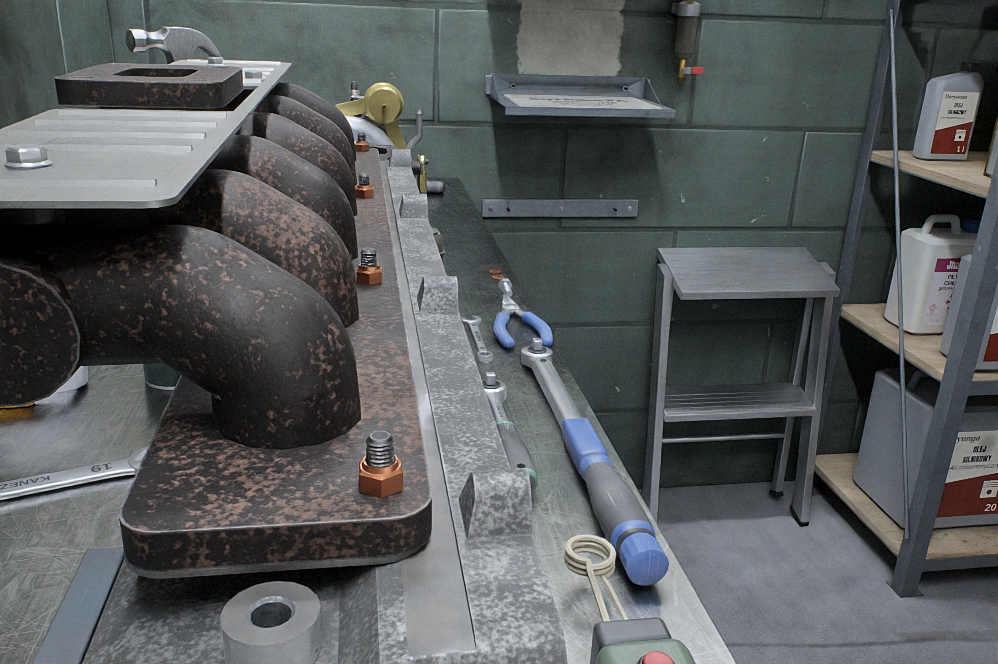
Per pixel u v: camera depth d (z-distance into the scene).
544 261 2.096
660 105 1.850
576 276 2.124
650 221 2.101
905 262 2.043
